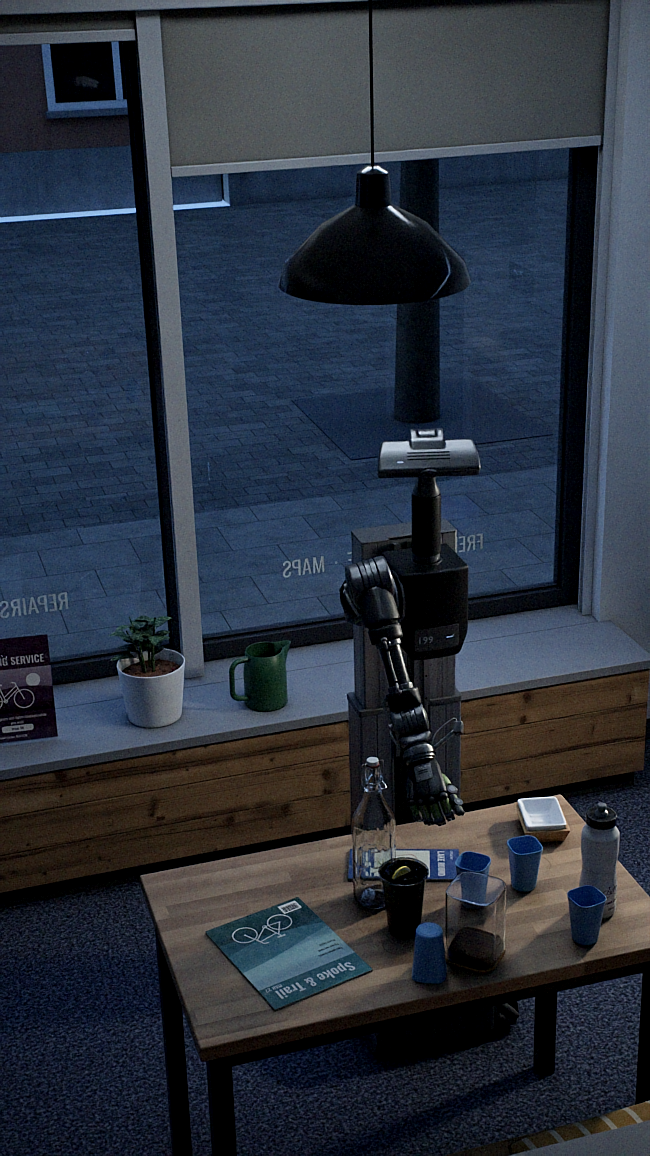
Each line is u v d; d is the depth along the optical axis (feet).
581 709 15.647
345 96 13.843
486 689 15.168
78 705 15.022
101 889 14.892
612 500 15.951
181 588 15.091
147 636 14.571
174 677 14.410
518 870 10.438
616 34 14.314
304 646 16.079
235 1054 9.293
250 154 13.784
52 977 13.708
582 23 14.238
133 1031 13.029
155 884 10.726
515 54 14.159
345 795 15.191
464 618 11.587
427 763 10.261
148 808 14.588
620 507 16.011
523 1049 12.706
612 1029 12.905
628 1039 12.791
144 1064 12.662
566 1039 12.805
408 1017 9.709
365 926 10.229
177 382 14.304
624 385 15.489
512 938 10.077
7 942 14.185
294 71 13.633
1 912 14.605
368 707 12.321
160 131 13.431
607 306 15.273
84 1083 12.485
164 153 13.509
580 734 15.760
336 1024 9.432
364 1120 12.026
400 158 14.168
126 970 13.764
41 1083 12.502
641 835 15.507
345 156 14.012
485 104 14.248
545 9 14.089
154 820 14.656
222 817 14.867
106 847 14.612
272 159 13.858
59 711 14.920
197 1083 12.444
